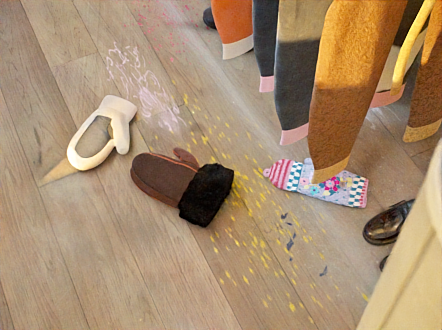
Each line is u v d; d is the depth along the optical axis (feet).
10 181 5.970
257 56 5.122
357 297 5.239
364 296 5.240
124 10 7.337
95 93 6.595
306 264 5.420
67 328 5.123
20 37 7.102
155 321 5.147
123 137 6.056
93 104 6.508
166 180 5.634
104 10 7.342
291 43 4.280
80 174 6.005
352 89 4.079
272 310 5.187
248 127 6.302
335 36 3.596
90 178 5.976
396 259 0.490
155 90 6.607
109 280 5.364
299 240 5.556
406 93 6.528
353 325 5.100
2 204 5.822
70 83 6.683
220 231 5.623
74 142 6.044
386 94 5.354
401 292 0.476
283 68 4.473
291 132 5.128
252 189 5.874
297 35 4.242
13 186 5.936
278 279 5.346
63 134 6.285
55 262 5.469
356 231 5.598
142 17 7.259
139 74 6.743
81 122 6.371
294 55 4.394
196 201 5.503
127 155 6.123
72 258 5.490
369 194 5.821
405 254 0.461
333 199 5.738
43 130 6.319
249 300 5.240
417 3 4.556
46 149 6.180
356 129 4.527
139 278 5.370
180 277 5.367
